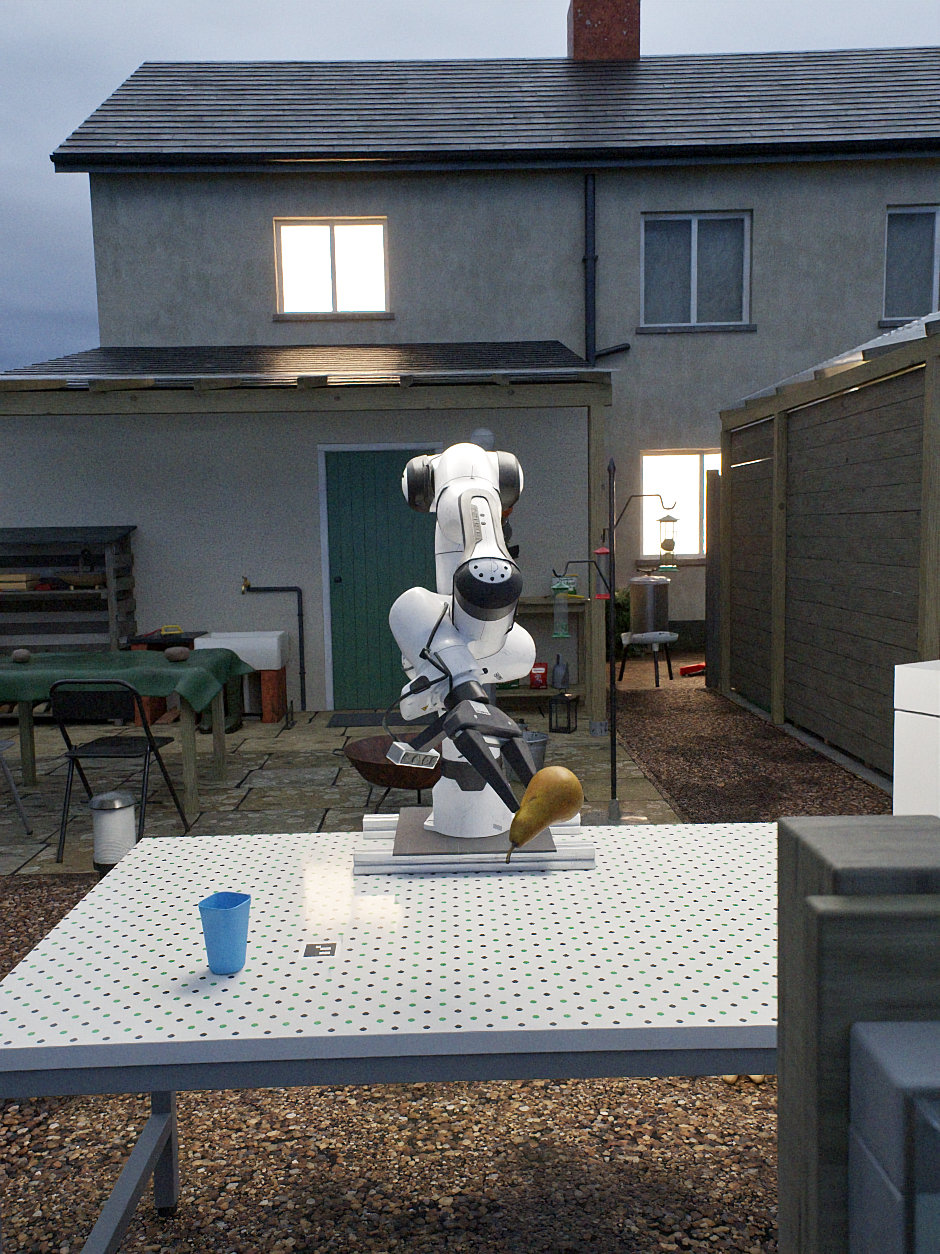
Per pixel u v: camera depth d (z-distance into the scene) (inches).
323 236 432.62
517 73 515.40
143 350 408.20
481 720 54.36
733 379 430.39
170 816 195.61
